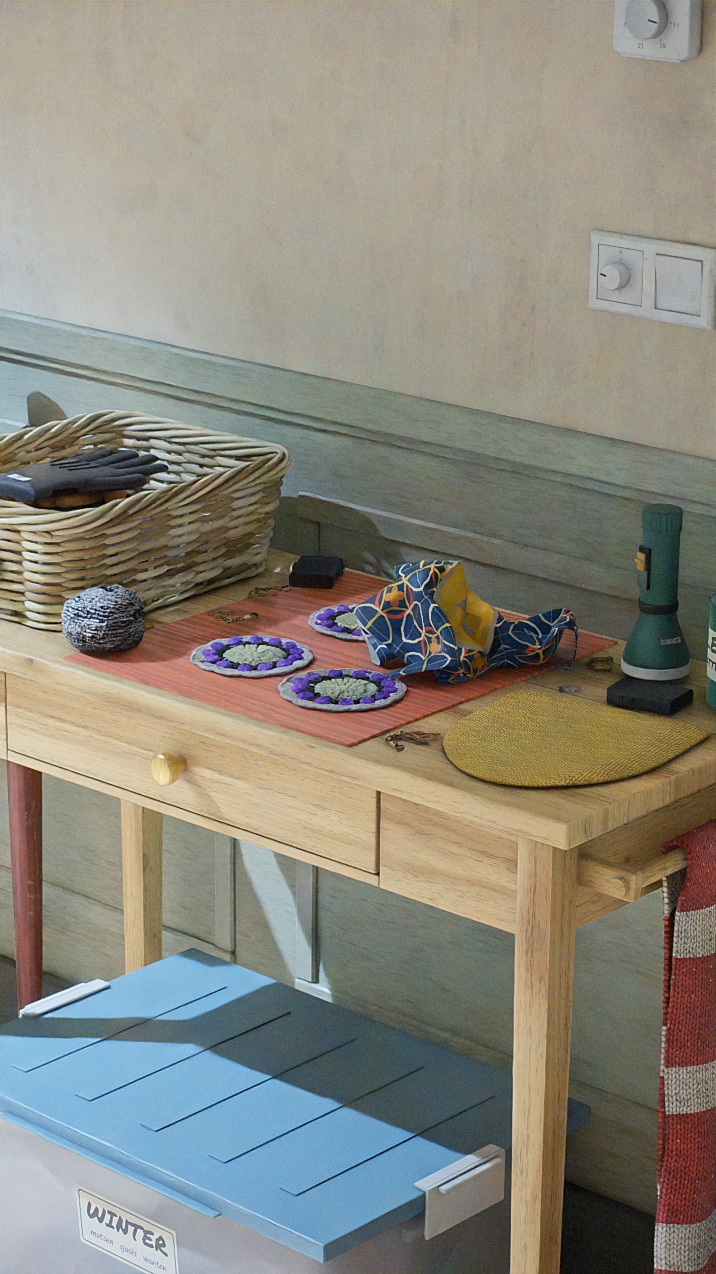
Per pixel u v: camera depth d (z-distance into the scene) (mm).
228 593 3330
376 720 2941
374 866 2905
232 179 3440
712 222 3032
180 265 3524
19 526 3159
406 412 3329
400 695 2996
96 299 3628
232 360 3489
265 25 3356
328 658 3115
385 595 3088
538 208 3169
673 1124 2911
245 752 2984
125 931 3728
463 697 3006
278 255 3421
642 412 3141
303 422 3443
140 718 3072
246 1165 3153
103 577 3186
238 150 3424
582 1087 3400
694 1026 2884
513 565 3292
